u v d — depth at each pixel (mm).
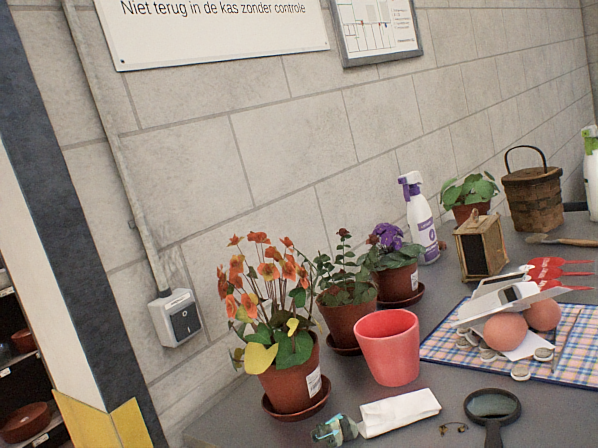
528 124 2400
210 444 763
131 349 764
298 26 1116
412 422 687
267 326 745
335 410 761
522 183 1258
